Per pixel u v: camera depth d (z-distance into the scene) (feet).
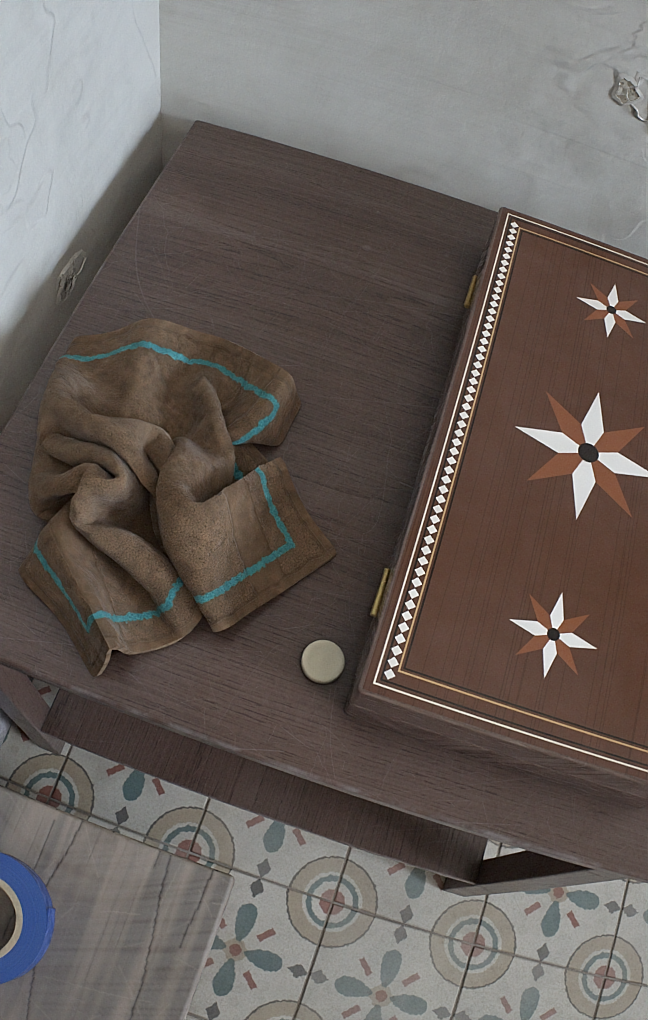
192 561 2.041
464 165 2.915
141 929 1.182
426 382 2.575
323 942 3.448
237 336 2.582
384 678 1.902
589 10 2.260
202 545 2.047
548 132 2.681
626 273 2.568
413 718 1.928
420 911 3.545
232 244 2.752
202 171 2.899
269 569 2.199
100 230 2.997
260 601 2.159
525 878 2.642
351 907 3.533
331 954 3.427
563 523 2.131
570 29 2.337
